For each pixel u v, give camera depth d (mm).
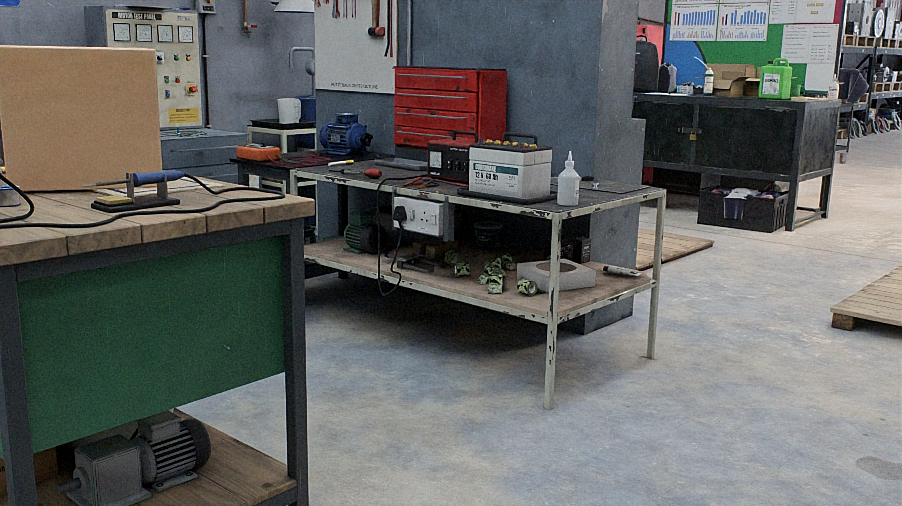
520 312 3018
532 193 3042
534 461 2623
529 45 3762
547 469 2574
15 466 1641
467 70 3698
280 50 6067
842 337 3851
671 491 2459
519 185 2997
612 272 3452
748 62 7077
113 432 2258
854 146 12305
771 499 2427
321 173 3630
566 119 3693
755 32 7001
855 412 3036
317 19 4613
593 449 2711
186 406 2974
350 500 2375
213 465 2263
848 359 3571
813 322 4062
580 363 3462
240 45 5815
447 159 3448
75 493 2085
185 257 1891
